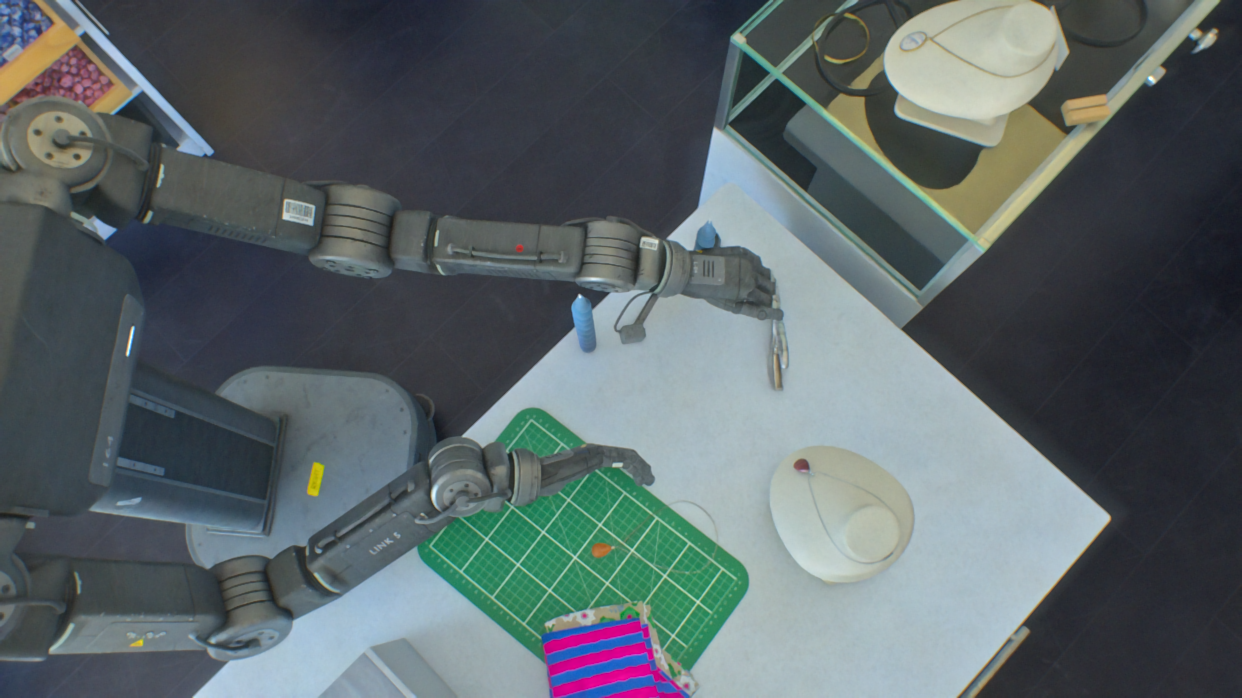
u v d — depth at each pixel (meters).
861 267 1.251
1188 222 2.138
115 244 2.217
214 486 1.558
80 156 0.853
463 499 0.985
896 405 1.151
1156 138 2.193
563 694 1.062
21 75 1.673
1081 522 1.108
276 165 2.254
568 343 1.186
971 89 0.925
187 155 0.922
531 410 1.163
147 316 2.169
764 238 1.212
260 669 1.099
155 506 1.377
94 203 0.905
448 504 0.997
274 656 1.102
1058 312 2.095
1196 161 2.175
